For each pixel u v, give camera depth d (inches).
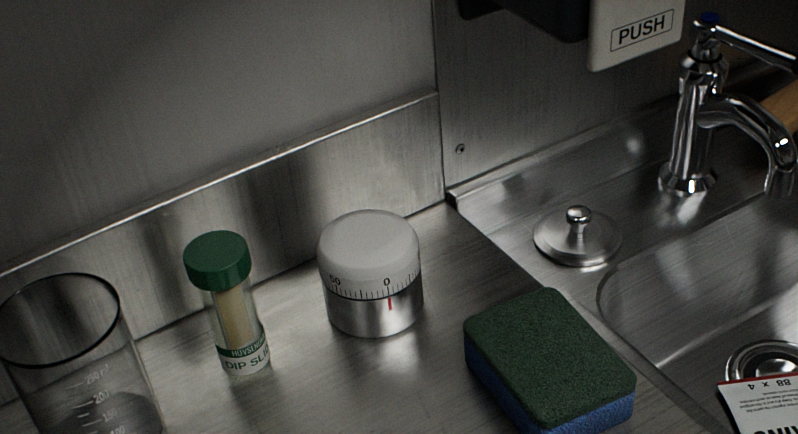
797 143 33.63
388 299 23.90
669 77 31.48
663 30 23.18
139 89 21.14
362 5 23.23
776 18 32.78
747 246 32.89
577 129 30.48
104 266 22.85
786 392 32.30
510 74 27.37
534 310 23.72
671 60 31.00
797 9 33.14
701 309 33.34
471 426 23.09
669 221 30.81
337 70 24.02
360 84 24.71
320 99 24.28
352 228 23.82
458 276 26.36
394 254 23.38
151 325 24.82
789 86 33.55
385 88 25.27
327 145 24.64
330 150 24.80
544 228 30.12
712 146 30.84
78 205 22.02
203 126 22.75
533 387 22.16
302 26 22.63
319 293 25.95
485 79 26.95
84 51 19.79
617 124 30.93
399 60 24.95
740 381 32.77
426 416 23.28
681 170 31.25
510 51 26.82
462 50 25.81
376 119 25.05
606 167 31.60
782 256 34.54
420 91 25.71
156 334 25.02
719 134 33.89
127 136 21.69
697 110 29.46
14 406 23.48
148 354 24.57
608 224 30.25
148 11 20.10
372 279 23.30
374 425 23.11
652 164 32.71
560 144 30.21
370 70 24.62
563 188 31.00
